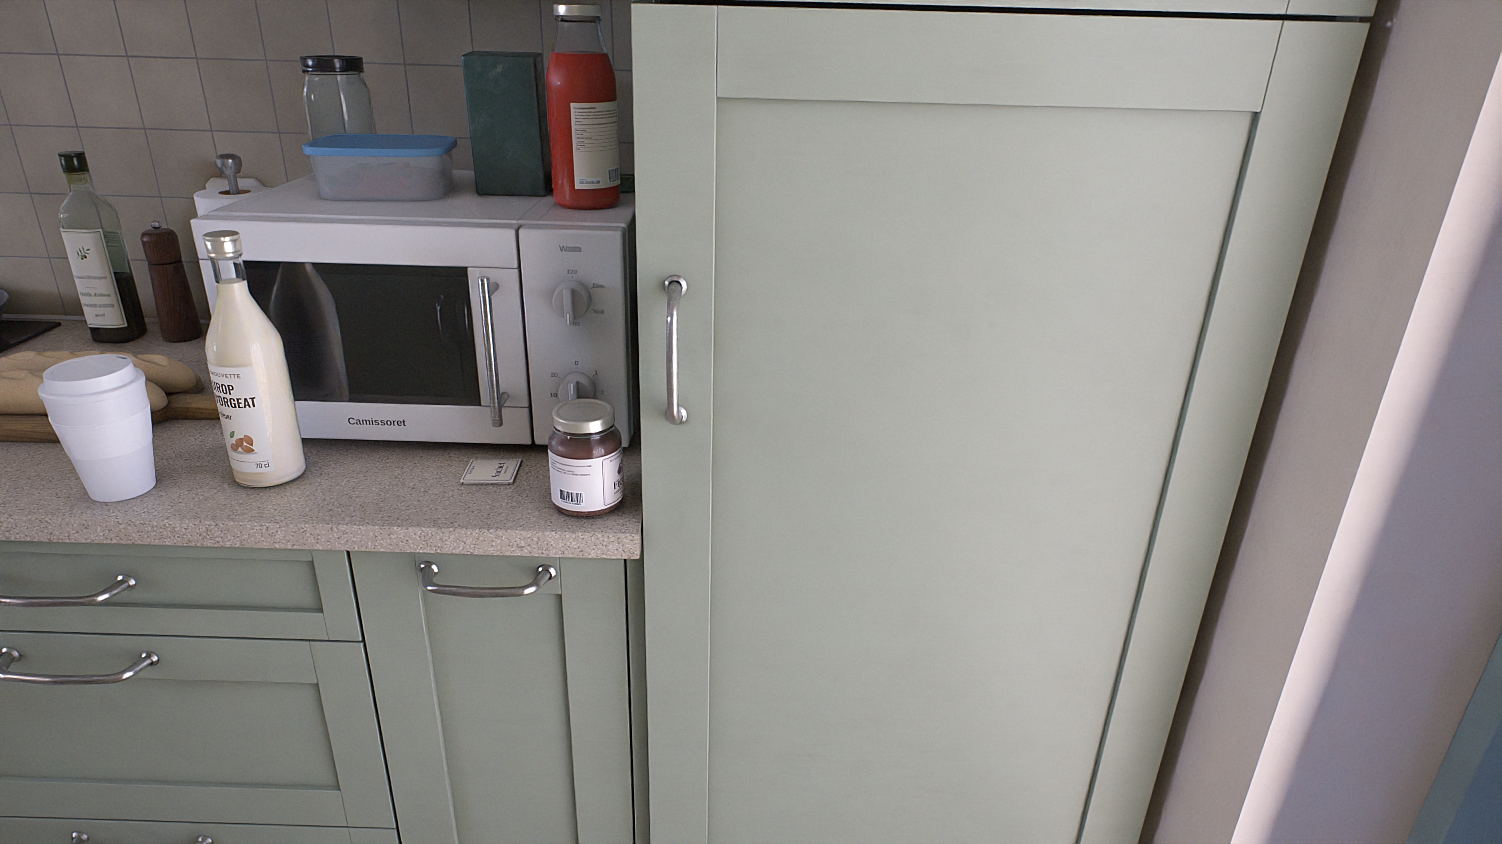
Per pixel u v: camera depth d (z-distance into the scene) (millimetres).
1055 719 1045
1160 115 773
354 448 1083
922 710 1043
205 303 1469
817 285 839
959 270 831
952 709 1042
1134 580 966
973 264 829
